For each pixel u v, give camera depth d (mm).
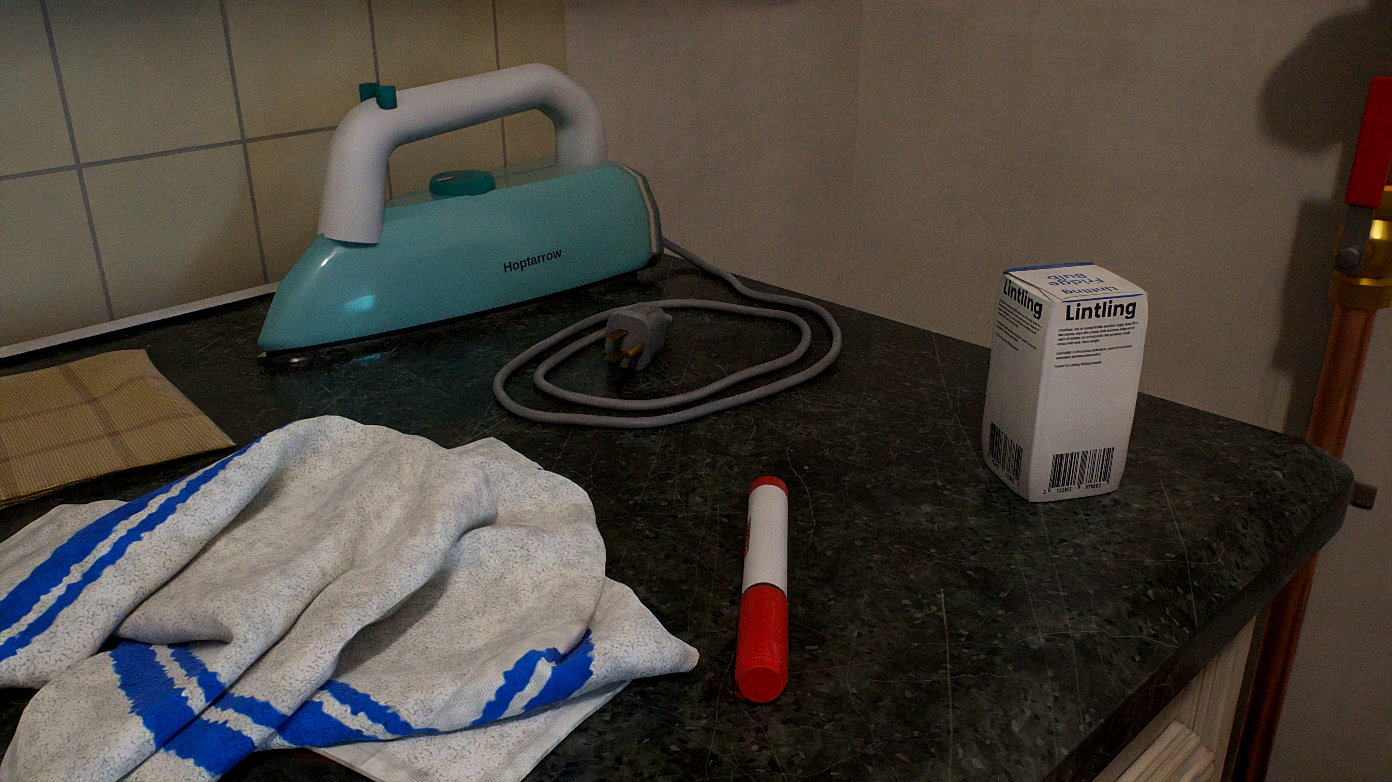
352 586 404
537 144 910
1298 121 902
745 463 556
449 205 718
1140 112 988
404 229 697
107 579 416
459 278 716
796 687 401
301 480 501
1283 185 923
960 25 1084
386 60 800
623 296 783
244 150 748
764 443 576
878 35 1150
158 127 707
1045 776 379
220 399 629
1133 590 455
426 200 716
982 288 1150
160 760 353
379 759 362
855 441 578
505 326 731
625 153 989
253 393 637
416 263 699
